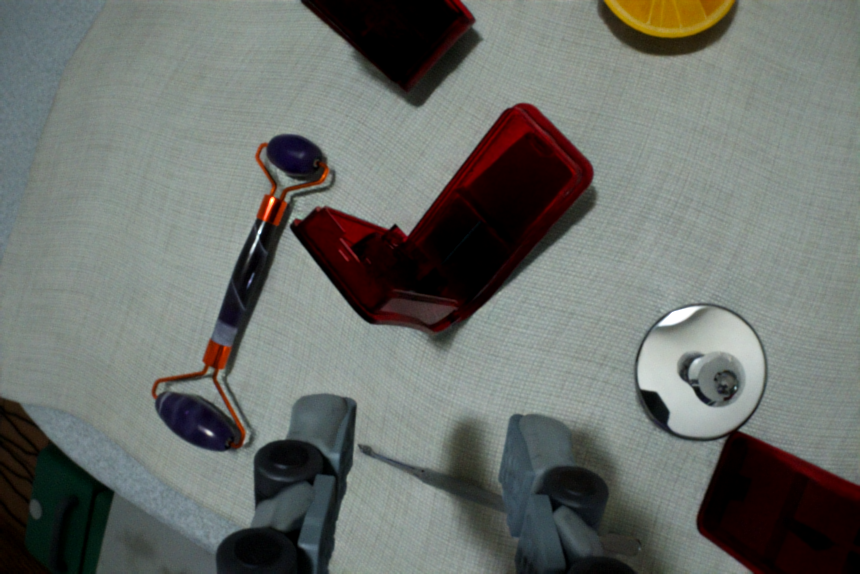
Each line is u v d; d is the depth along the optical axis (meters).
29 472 1.469
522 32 0.295
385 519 0.297
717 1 0.251
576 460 0.277
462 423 0.291
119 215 0.349
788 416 0.255
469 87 0.300
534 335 0.283
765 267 0.260
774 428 0.256
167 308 0.335
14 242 0.373
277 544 0.106
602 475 0.274
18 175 0.379
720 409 0.242
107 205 0.352
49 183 0.368
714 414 0.243
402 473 0.296
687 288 0.268
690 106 0.274
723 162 0.268
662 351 0.249
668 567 0.264
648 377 0.250
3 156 0.386
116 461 0.341
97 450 0.345
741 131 0.266
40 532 1.188
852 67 0.254
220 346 0.309
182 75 0.345
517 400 0.285
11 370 0.366
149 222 0.342
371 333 0.305
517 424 0.150
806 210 0.257
